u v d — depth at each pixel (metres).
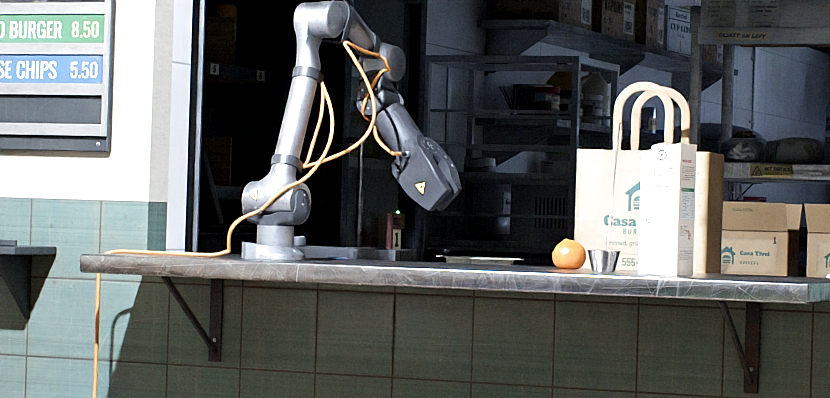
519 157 9.710
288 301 4.300
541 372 4.115
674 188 3.869
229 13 6.357
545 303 4.115
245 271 4.056
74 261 4.468
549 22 9.093
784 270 5.922
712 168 4.340
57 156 4.488
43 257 4.494
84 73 4.443
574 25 9.422
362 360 4.242
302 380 4.286
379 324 4.231
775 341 3.961
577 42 9.859
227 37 6.311
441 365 4.185
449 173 4.379
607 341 4.071
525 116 8.987
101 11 4.427
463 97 9.105
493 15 9.291
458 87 9.053
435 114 8.841
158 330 4.398
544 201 9.068
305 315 4.286
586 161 4.376
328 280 3.997
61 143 4.464
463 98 9.105
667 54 10.583
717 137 11.243
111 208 4.441
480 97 9.275
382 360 4.228
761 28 6.025
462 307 4.173
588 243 4.372
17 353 4.511
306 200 4.170
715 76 11.658
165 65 4.461
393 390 4.218
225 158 6.305
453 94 9.006
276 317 4.308
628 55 10.461
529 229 9.089
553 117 8.945
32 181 4.507
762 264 5.940
